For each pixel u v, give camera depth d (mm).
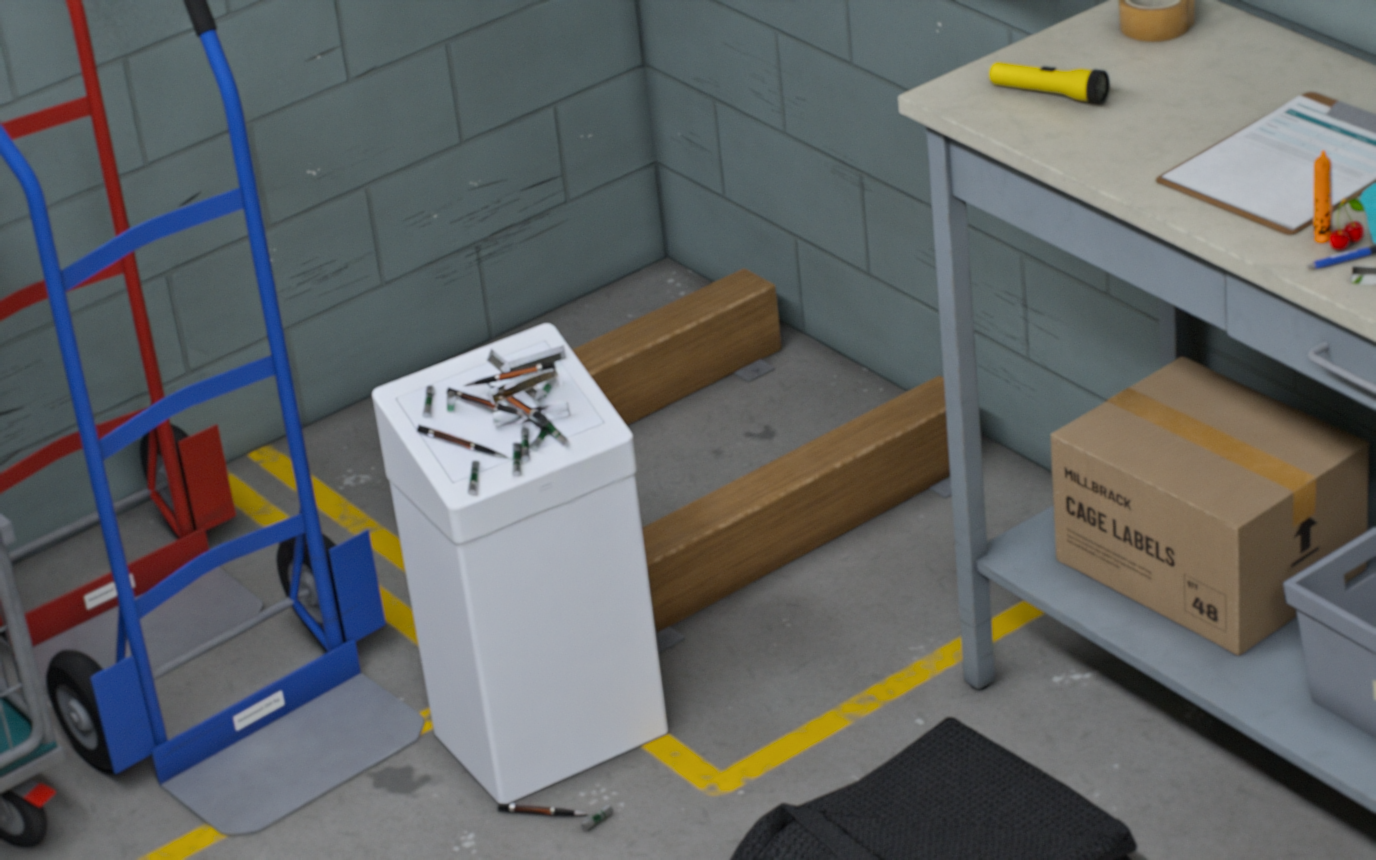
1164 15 4559
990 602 4965
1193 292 4236
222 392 4875
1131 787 4807
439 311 5945
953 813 4614
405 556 4885
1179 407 4794
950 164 4553
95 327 5497
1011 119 4427
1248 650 4657
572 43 5899
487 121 5847
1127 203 4209
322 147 5647
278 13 5485
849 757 4930
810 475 5329
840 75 5535
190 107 5448
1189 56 4535
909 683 5067
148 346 5286
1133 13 4570
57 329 4615
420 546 4807
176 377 5640
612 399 5710
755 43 5702
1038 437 5498
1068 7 4975
